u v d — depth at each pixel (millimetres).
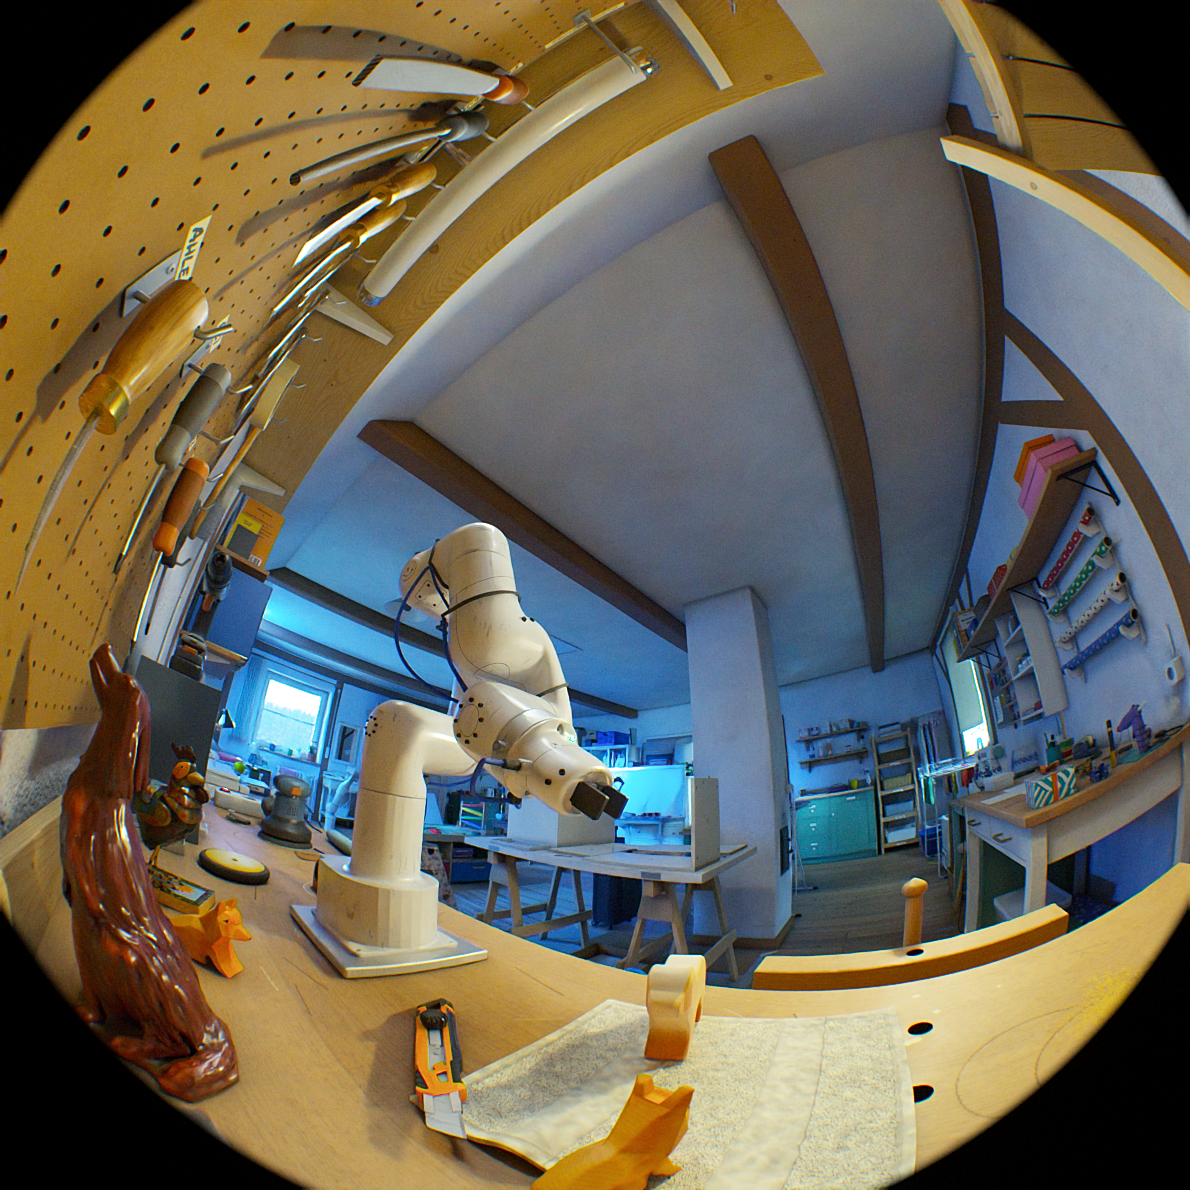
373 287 443
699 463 1886
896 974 176
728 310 1224
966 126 341
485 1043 146
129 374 74
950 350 1150
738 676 2631
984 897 805
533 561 2689
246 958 143
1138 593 451
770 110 531
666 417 1664
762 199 781
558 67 237
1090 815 324
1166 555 304
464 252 458
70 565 110
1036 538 957
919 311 1056
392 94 123
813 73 196
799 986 225
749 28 161
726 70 224
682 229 992
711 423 1675
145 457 185
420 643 3850
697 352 1385
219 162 62
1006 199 430
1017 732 1530
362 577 2977
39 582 73
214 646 1081
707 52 196
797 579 2796
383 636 4135
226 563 476
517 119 279
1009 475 1265
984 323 971
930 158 552
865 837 3382
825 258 991
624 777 5606
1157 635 349
